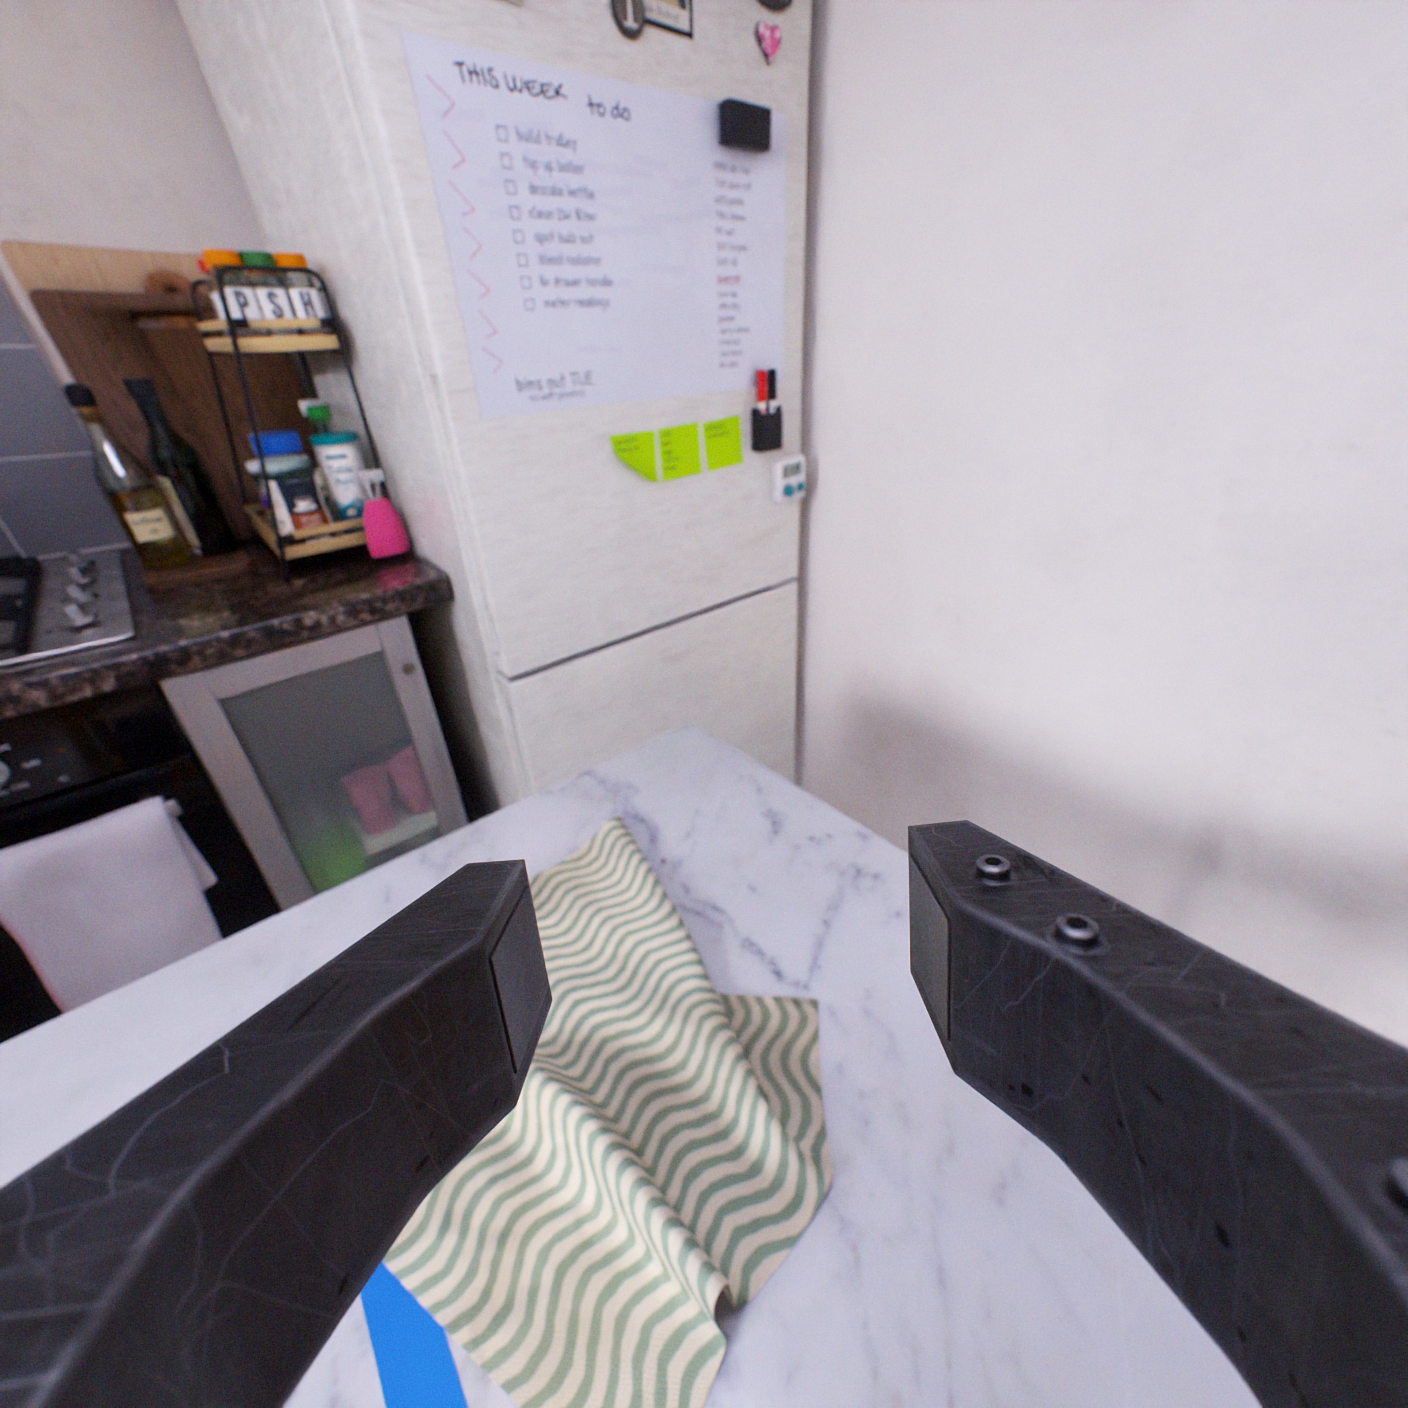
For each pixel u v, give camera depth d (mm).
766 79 869
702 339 946
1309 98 618
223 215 1139
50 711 771
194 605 917
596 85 746
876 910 531
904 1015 451
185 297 1101
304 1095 60
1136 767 939
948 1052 85
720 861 588
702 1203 359
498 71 686
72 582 910
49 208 1031
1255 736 813
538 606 939
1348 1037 54
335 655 940
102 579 1013
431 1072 75
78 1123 419
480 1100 81
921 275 925
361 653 962
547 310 798
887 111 886
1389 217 605
